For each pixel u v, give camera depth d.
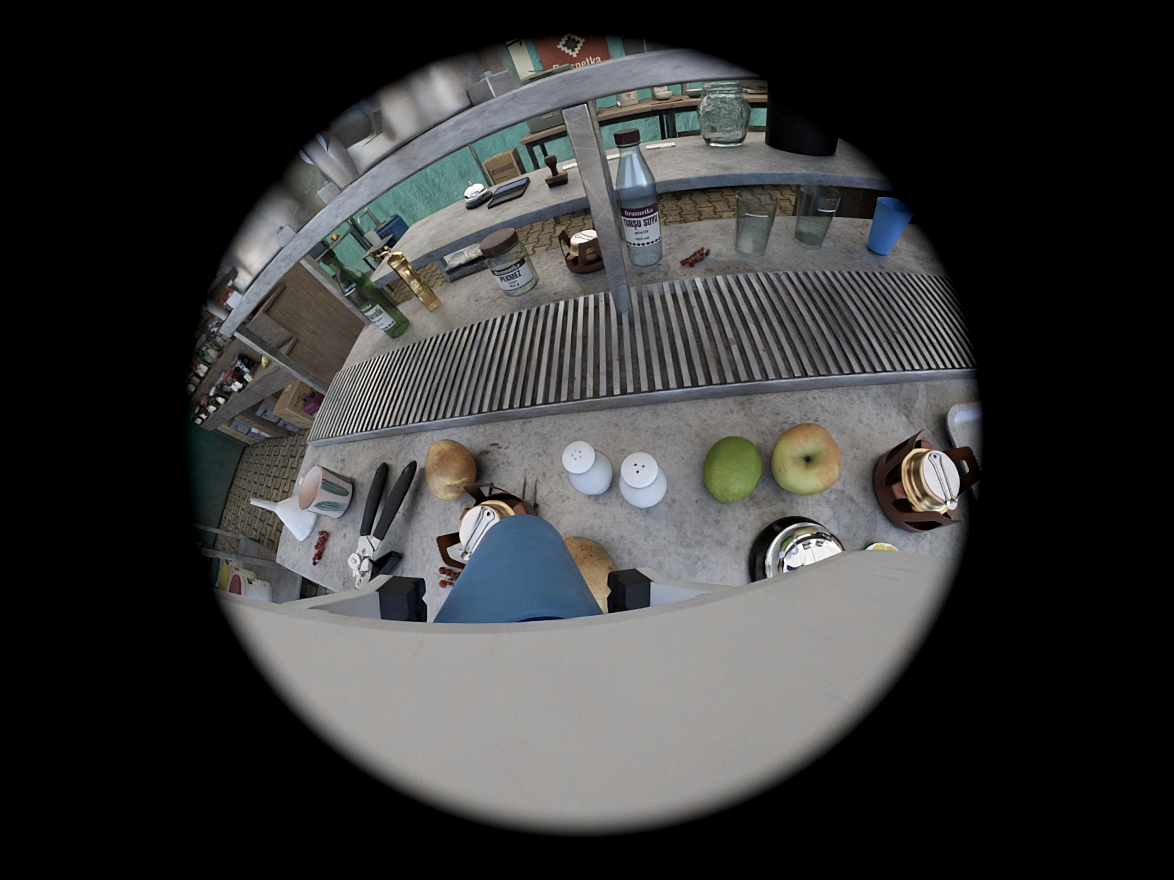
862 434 0.254
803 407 0.290
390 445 0.455
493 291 0.571
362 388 0.521
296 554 0.421
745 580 0.237
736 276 0.372
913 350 0.242
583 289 0.485
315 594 1.295
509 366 0.443
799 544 0.195
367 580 0.312
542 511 0.327
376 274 0.715
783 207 1.641
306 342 1.323
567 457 0.260
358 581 0.318
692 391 0.316
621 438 0.339
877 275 0.301
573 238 0.480
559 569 0.087
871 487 0.229
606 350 0.402
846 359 0.273
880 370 0.249
